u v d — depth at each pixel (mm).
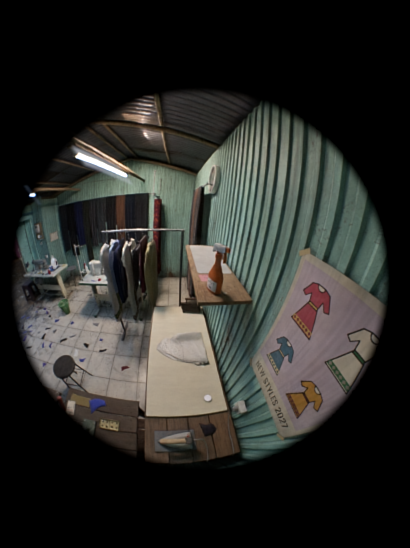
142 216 2879
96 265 2012
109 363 1543
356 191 155
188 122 834
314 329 291
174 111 691
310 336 301
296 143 274
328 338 241
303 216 339
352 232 185
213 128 873
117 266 1341
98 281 1961
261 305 592
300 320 349
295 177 332
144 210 2813
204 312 1717
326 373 218
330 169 201
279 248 474
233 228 889
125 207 2675
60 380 1035
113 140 1337
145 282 1488
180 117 777
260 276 608
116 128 991
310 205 295
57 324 1793
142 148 1723
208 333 1360
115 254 1296
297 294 372
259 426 420
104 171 2239
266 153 432
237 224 812
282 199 410
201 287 706
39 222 1850
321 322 272
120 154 1871
